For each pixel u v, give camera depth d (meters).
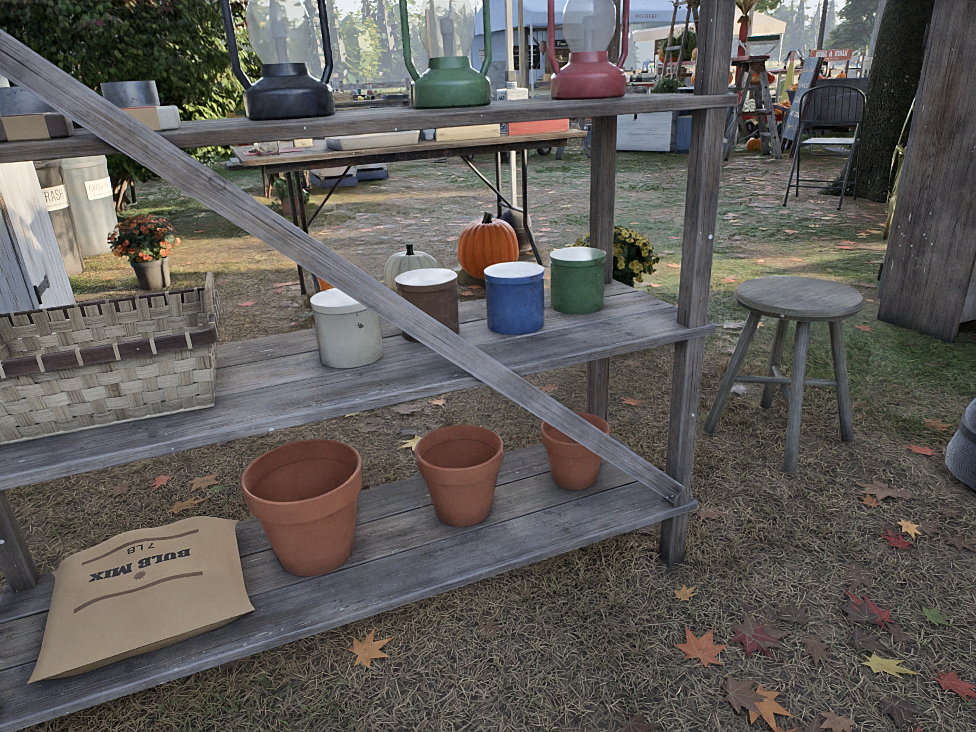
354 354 1.105
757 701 1.115
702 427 1.968
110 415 0.952
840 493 1.641
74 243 4.068
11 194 2.472
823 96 7.461
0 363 0.856
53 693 1.009
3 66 0.688
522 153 3.154
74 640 1.028
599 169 1.380
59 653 1.016
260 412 0.976
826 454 1.805
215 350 1.133
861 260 3.560
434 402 2.220
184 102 4.804
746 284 1.798
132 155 0.762
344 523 1.206
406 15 1.001
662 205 5.284
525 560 1.251
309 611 1.146
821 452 1.809
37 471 0.854
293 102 0.931
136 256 3.546
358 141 2.679
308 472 1.319
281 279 3.736
